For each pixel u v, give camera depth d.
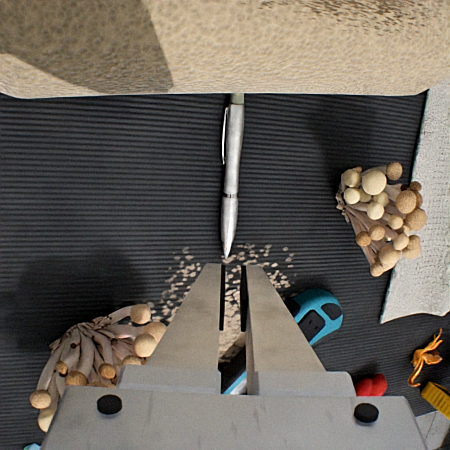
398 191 0.403
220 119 0.405
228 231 0.425
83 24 0.229
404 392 0.610
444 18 0.299
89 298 0.411
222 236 0.429
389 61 0.306
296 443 0.115
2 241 0.370
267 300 0.203
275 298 0.205
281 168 0.440
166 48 0.253
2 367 0.400
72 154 0.370
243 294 0.213
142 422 0.120
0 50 0.228
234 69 0.280
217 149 0.412
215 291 0.210
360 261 0.508
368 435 0.117
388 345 0.567
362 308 0.531
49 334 0.407
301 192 0.455
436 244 0.538
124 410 0.124
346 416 0.124
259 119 0.417
